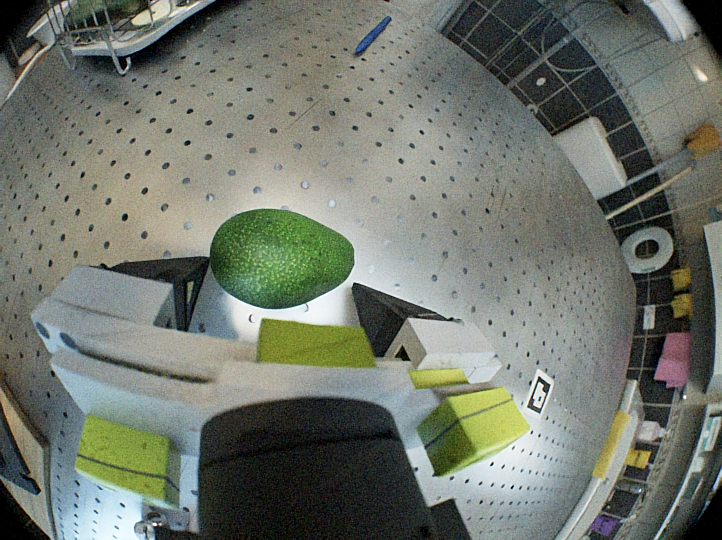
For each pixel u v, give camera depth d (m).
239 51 0.183
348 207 0.193
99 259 0.127
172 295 0.072
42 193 0.104
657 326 0.582
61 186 0.114
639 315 0.703
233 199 0.167
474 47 0.796
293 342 0.058
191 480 0.123
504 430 0.060
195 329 0.147
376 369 0.059
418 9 0.590
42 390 0.084
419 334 0.097
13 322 0.078
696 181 0.395
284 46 0.201
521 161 0.283
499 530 0.197
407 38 0.262
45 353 0.094
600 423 0.299
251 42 0.189
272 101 0.190
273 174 0.178
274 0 0.208
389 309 0.119
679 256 0.550
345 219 0.191
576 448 0.263
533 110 0.879
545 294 0.258
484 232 0.235
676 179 0.485
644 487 0.226
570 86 0.667
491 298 0.225
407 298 0.197
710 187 0.317
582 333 0.283
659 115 0.405
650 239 0.762
